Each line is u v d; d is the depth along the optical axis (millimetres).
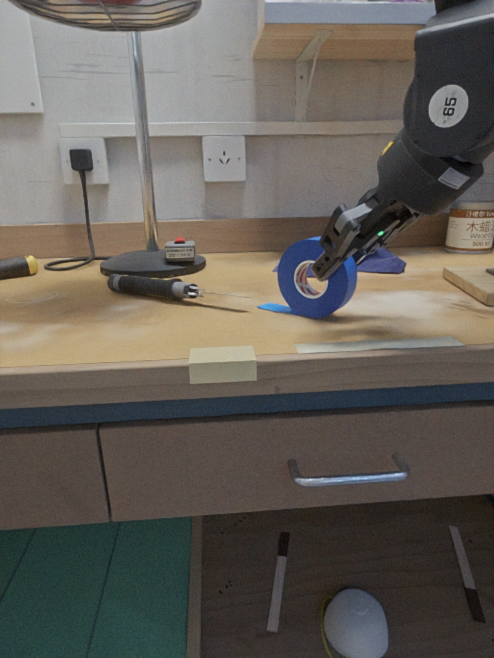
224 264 810
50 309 547
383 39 733
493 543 989
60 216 914
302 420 443
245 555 971
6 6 773
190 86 853
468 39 244
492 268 621
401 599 863
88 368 375
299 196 940
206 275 721
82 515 460
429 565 937
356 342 418
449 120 266
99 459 440
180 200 923
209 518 1078
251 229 926
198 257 780
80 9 546
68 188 897
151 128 856
